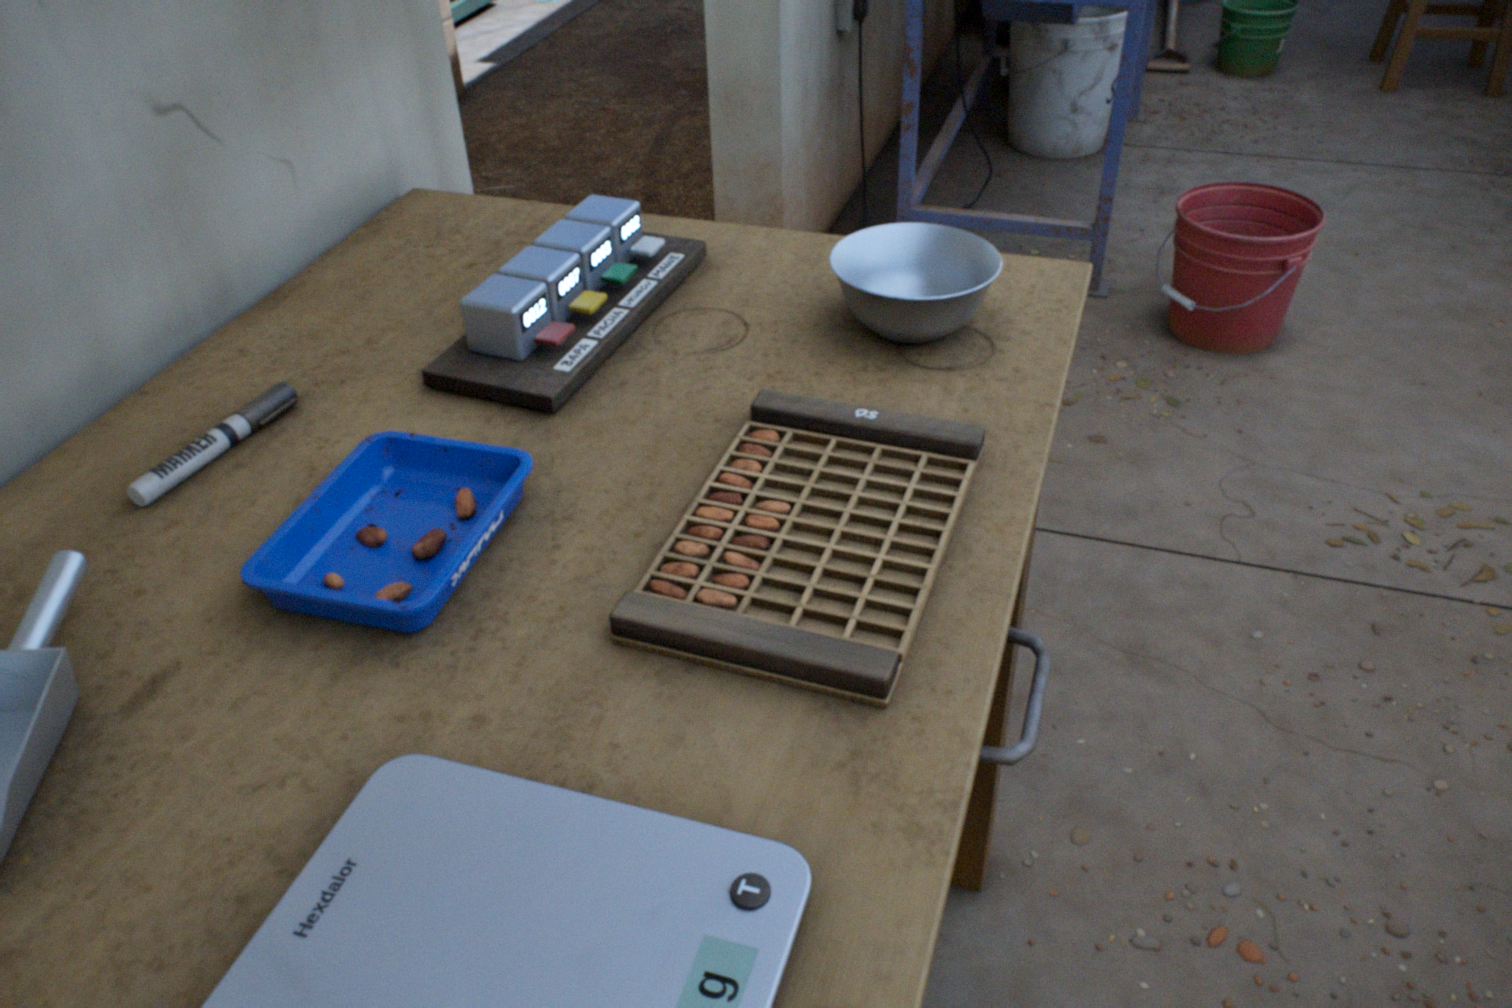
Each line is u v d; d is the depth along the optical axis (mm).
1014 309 980
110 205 885
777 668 646
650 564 736
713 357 931
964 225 2649
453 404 887
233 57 976
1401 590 1861
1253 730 1642
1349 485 2070
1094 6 3260
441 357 906
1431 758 1597
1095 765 1600
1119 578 1895
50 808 600
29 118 811
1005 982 1358
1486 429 2191
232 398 901
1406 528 1974
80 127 850
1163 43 4001
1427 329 2478
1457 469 2098
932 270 983
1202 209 2471
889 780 599
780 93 2379
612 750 619
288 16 1028
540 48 4159
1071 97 3145
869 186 3140
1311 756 1604
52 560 688
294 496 801
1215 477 2098
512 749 622
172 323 960
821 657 638
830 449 806
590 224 982
